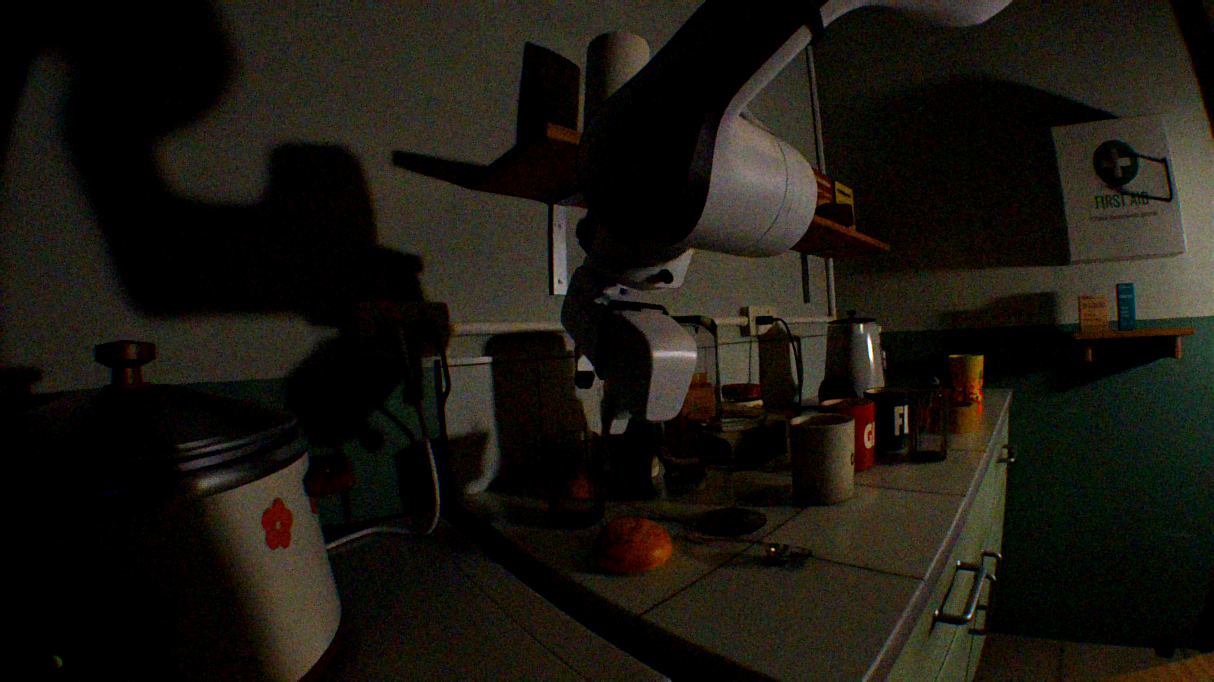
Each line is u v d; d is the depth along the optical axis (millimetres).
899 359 1394
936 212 1307
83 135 167
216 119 299
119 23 170
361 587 287
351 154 444
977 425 810
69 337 172
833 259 1524
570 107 723
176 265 278
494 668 224
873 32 1385
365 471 450
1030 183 1130
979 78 1190
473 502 523
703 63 209
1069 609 1038
